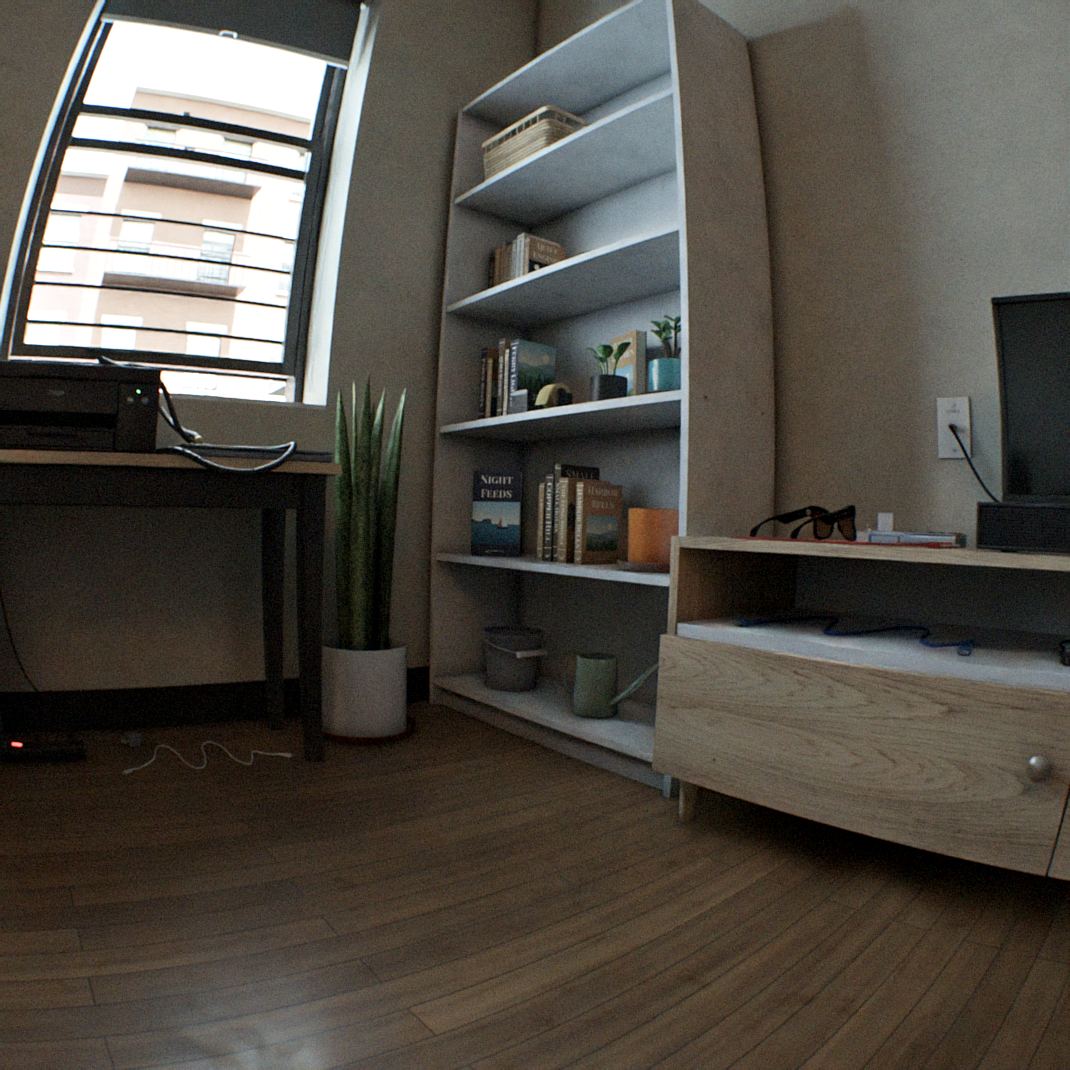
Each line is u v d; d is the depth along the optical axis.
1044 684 0.688
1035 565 0.704
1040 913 0.689
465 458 1.990
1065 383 0.820
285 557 1.711
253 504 1.308
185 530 1.539
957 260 1.118
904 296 1.220
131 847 0.882
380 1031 0.577
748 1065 0.523
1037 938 0.632
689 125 1.267
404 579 1.936
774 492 1.484
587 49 1.548
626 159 1.601
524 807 1.238
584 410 1.487
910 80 1.126
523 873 0.975
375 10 1.753
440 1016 0.615
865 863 0.951
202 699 1.570
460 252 1.939
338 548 1.624
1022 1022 0.479
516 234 2.063
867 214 1.265
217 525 1.592
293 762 1.383
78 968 0.552
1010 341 0.889
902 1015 0.558
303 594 1.377
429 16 1.838
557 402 1.733
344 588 1.624
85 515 1.373
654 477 1.720
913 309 1.207
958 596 1.128
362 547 1.595
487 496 1.850
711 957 0.736
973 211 1.075
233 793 1.172
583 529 1.616
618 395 1.544
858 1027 0.554
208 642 1.583
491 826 1.145
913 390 1.221
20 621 1.269
